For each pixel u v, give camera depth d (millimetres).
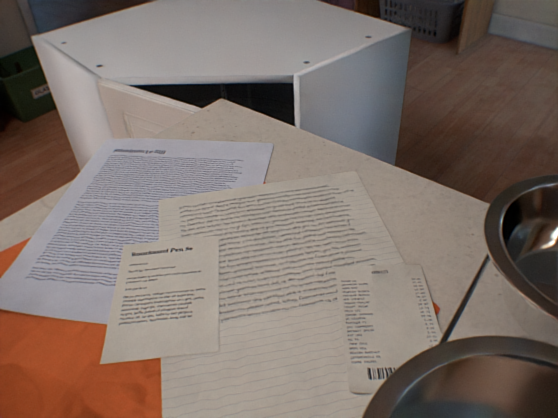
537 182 382
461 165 2087
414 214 489
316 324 390
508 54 2956
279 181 537
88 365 367
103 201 517
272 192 520
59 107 1322
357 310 399
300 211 496
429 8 2979
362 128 1223
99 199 520
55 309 406
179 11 1314
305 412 334
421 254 447
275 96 1683
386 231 471
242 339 381
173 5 1355
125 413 337
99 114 1076
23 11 2526
